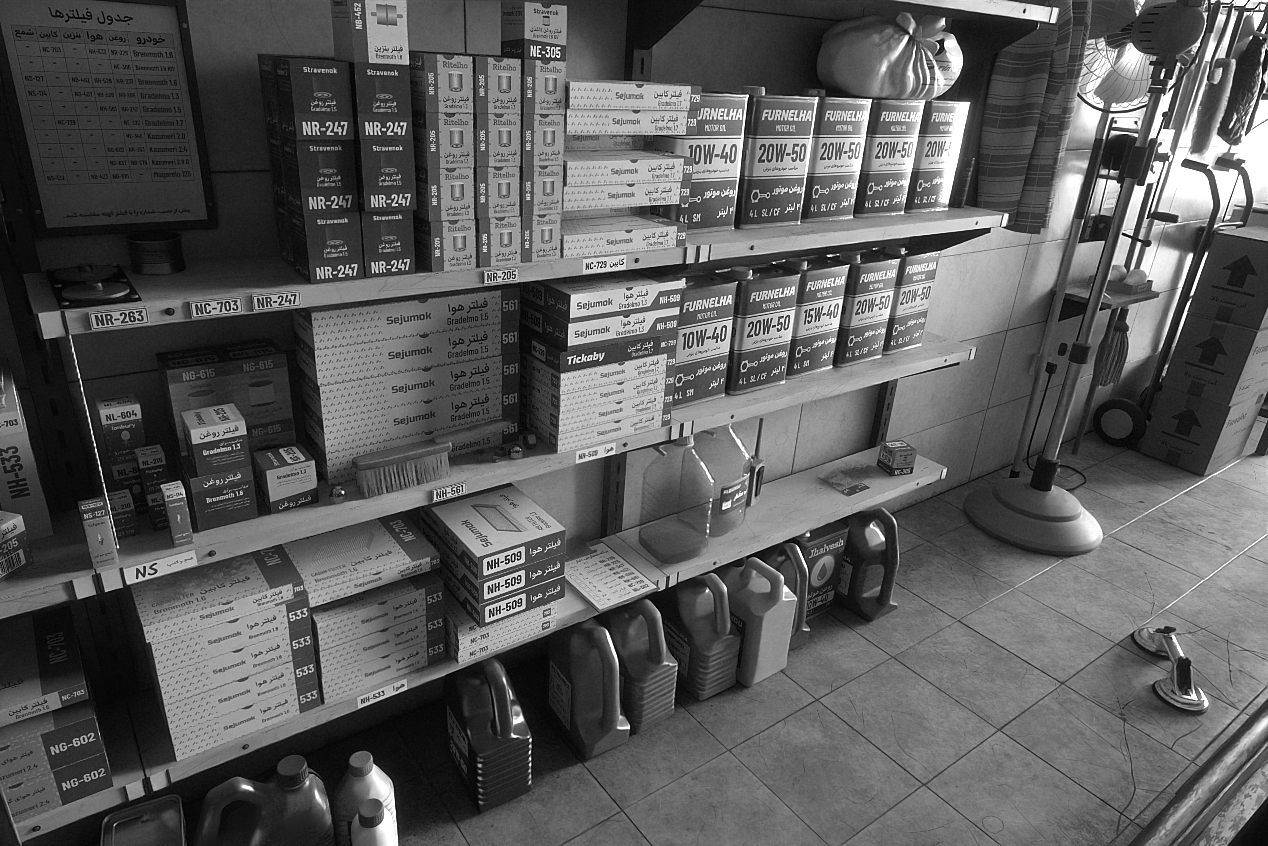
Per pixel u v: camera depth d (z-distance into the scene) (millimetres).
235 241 1278
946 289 2494
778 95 1756
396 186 1159
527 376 1560
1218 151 3285
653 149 1588
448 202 1220
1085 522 2676
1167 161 2691
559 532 1527
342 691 1435
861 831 1621
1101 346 3154
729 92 1637
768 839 1592
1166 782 1781
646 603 1767
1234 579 2540
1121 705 1994
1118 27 2323
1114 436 3394
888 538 2172
